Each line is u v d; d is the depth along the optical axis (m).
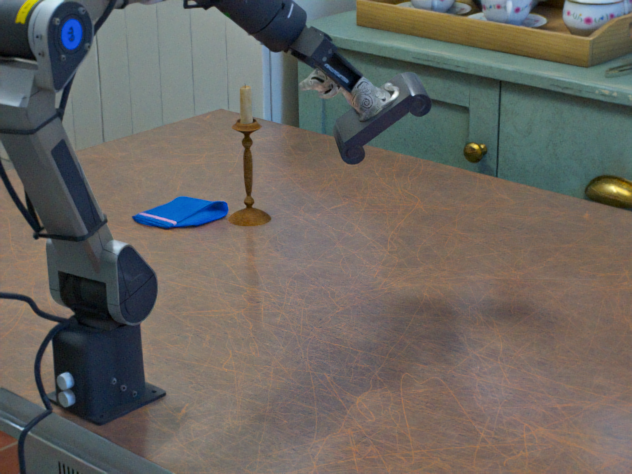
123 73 2.686
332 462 1.305
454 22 2.226
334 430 1.362
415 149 2.286
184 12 2.516
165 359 1.513
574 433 1.352
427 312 1.622
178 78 2.580
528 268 1.743
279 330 1.580
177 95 2.595
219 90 2.512
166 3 2.543
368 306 1.640
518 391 1.435
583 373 1.471
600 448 1.324
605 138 2.020
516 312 1.619
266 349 1.534
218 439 1.348
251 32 1.465
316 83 1.532
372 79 2.296
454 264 1.758
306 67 2.391
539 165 2.114
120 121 2.736
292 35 1.468
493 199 1.985
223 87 2.502
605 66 2.091
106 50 2.702
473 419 1.380
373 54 2.263
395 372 1.478
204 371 1.485
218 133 2.302
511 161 2.148
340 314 1.619
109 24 2.673
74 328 1.384
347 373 1.477
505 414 1.389
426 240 1.837
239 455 1.319
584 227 1.876
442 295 1.667
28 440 1.471
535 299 1.653
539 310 1.624
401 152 2.309
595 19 2.147
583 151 2.052
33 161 1.256
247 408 1.407
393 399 1.421
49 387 1.454
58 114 1.246
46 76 1.207
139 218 1.911
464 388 1.442
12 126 1.232
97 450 1.367
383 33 2.314
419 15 2.271
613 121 2.003
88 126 2.812
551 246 1.812
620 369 1.479
